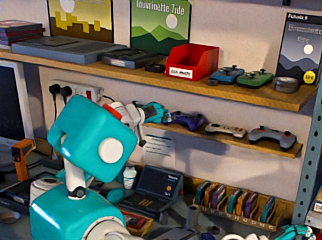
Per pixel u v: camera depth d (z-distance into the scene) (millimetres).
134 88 1650
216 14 1397
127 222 1456
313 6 1274
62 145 800
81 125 785
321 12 1273
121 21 1543
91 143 776
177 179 1625
